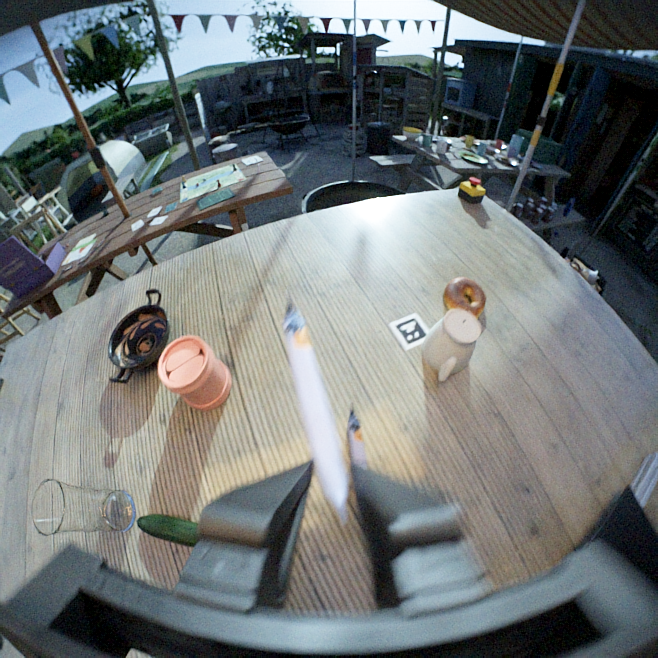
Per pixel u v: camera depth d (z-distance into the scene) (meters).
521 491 0.282
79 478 0.292
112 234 0.994
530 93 2.426
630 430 0.294
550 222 1.513
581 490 0.259
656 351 1.250
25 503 0.242
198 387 0.326
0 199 2.414
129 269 1.981
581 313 0.472
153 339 0.450
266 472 0.329
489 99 3.000
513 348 0.428
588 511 0.236
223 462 0.336
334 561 0.255
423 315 0.479
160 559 0.239
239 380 0.414
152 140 4.665
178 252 2.046
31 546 0.201
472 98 3.230
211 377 0.348
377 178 2.733
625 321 1.458
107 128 5.707
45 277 0.832
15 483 0.258
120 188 2.322
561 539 0.224
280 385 0.408
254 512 0.058
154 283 0.566
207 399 0.363
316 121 4.764
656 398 0.317
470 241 0.620
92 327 0.494
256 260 0.586
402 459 0.335
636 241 1.874
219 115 4.190
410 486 0.078
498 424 0.350
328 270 0.556
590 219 2.571
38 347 0.463
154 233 0.951
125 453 0.331
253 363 0.432
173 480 0.314
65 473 0.293
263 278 0.549
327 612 0.211
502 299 0.500
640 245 1.837
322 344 0.450
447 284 0.497
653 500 0.209
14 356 0.446
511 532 0.249
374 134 3.049
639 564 0.146
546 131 3.474
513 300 0.498
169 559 0.242
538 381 0.384
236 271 0.568
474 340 0.349
